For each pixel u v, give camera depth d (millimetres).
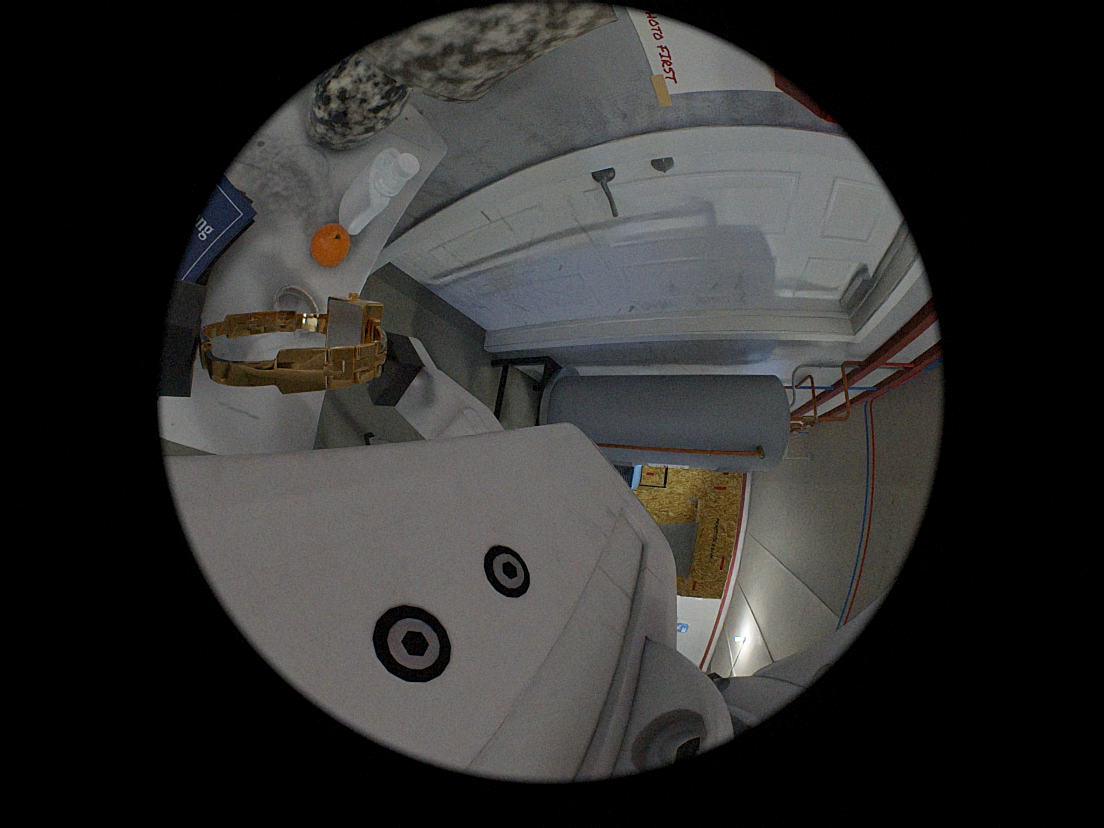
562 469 72
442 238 885
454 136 409
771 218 535
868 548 922
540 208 725
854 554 1075
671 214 656
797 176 369
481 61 127
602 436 1338
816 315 820
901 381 787
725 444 1062
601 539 59
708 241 718
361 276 325
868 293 551
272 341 218
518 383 2004
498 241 890
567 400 1444
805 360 1076
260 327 53
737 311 1012
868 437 1252
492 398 1742
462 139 419
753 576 3471
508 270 1056
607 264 947
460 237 875
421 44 85
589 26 100
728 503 3265
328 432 825
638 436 1250
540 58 236
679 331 1132
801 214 471
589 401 1386
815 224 474
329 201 249
